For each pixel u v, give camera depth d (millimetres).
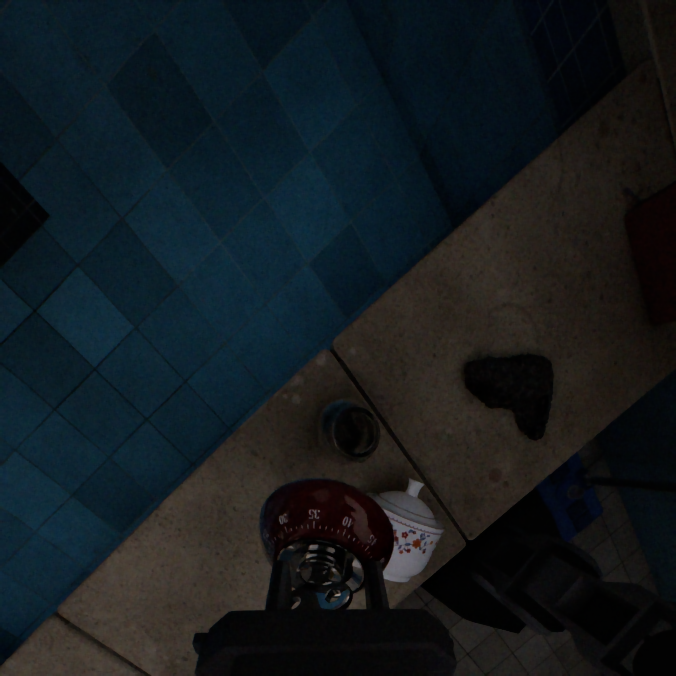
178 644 543
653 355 543
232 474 472
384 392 477
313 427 473
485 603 1448
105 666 529
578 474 1446
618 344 524
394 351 461
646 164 442
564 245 457
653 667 649
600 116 412
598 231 460
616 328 515
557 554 894
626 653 772
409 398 488
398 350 462
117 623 509
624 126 421
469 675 1790
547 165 419
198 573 510
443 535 579
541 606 888
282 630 182
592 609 832
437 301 450
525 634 1774
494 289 459
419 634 192
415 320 453
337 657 180
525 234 443
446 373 486
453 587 1385
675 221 415
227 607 540
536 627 917
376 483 522
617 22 407
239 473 473
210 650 178
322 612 193
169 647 542
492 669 1810
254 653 175
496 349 489
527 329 488
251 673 168
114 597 495
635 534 1698
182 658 553
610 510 1613
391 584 590
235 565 519
